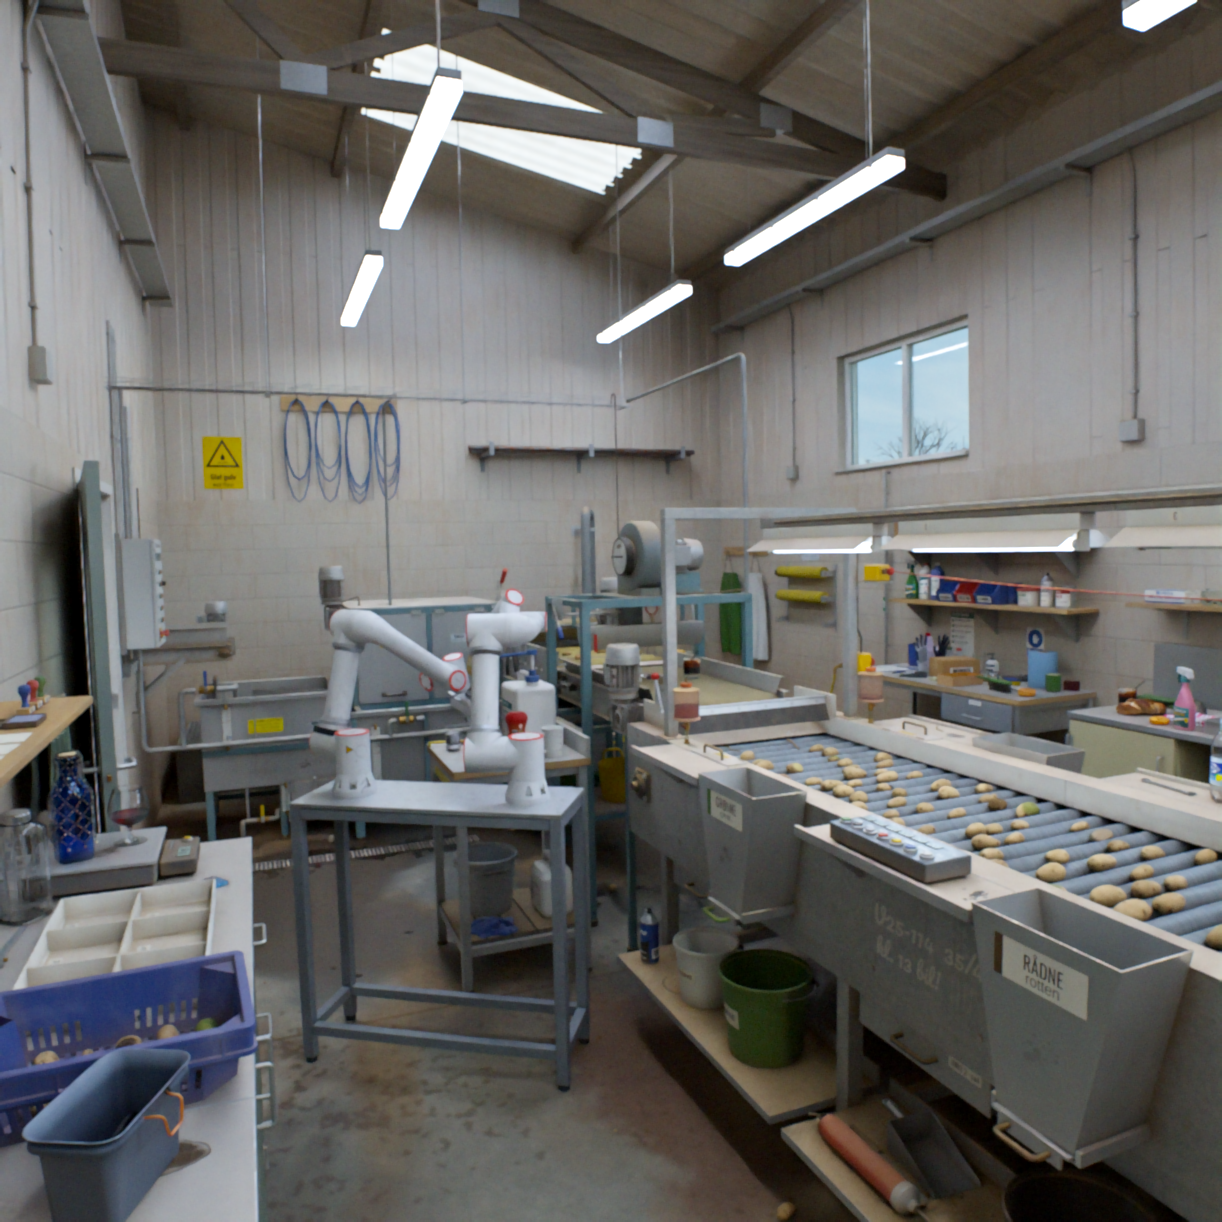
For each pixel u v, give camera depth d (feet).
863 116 18.265
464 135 21.682
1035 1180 5.624
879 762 10.344
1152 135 14.386
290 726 17.981
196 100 22.008
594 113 16.064
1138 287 15.032
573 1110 9.071
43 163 10.631
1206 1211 4.623
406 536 25.346
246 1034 4.467
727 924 13.575
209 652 17.895
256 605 23.970
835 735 11.932
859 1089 7.689
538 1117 8.966
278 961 12.576
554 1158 8.335
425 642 18.674
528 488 26.610
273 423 23.885
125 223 16.517
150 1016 5.078
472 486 25.966
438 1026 10.771
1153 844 7.383
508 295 26.055
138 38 19.487
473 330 25.734
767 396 26.142
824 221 22.930
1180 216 14.250
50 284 10.902
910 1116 7.121
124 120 18.696
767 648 26.462
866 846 6.506
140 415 20.289
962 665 17.880
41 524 10.017
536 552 26.780
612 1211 7.624
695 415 28.477
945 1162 6.884
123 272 17.889
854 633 11.760
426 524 25.535
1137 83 14.785
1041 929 5.569
